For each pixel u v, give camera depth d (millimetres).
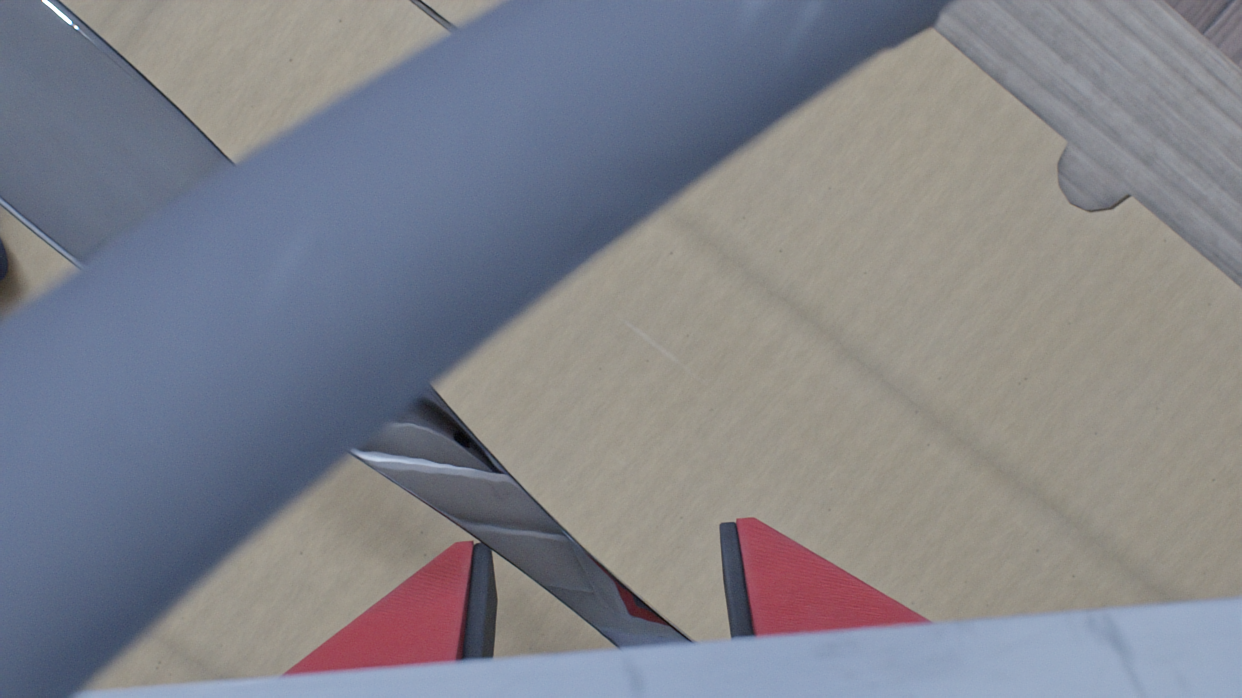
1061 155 536
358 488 540
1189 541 568
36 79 224
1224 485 564
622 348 537
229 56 506
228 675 552
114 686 549
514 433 540
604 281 531
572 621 557
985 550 563
